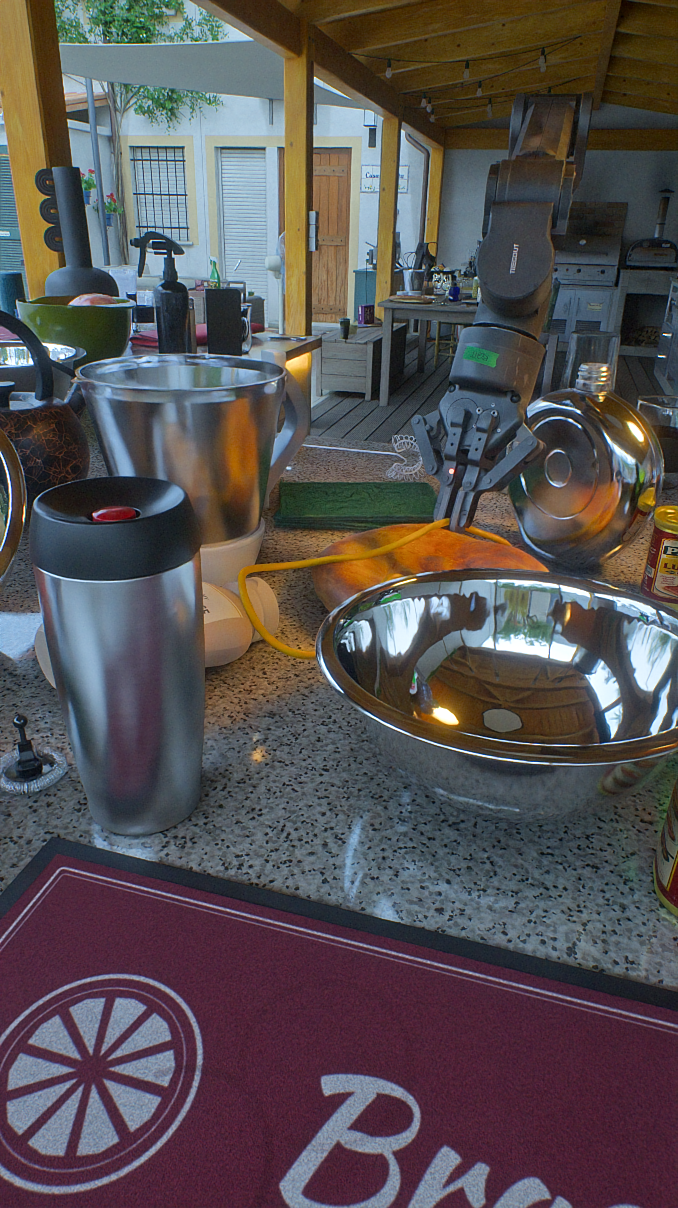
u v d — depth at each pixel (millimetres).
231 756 499
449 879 410
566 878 412
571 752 344
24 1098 298
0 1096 298
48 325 1606
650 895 403
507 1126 293
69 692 387
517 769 365
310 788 473
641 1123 296
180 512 367
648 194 8642
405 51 5495
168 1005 335
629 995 346
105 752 398
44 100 2271
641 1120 297
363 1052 318
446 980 350
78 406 918
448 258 9462
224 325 1924
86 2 9202
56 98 2321
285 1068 311
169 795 424
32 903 382
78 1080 304
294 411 770
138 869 406
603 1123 295
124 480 405
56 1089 301
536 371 662
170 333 1650
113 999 336
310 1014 333
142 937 366
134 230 10323
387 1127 292
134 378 750
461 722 529
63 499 384
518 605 547
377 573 680
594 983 352
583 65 6557
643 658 493
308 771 487
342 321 5919
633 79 7152
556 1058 318
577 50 5880
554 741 512
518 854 427
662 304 8963
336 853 424
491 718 533
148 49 5258
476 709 537
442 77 6181
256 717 539
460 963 358
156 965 352
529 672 544
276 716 541
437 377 7133
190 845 427
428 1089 305
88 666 372
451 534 776
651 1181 278
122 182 10101
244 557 726
